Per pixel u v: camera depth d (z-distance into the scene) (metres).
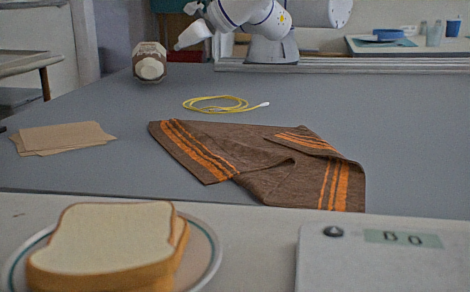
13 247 0.448
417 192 0.773
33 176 0.853
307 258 0.389
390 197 0.756
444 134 1.055
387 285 0.356
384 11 3.069
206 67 1.917
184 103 1.339
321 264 0.381
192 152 0.939
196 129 1.028
